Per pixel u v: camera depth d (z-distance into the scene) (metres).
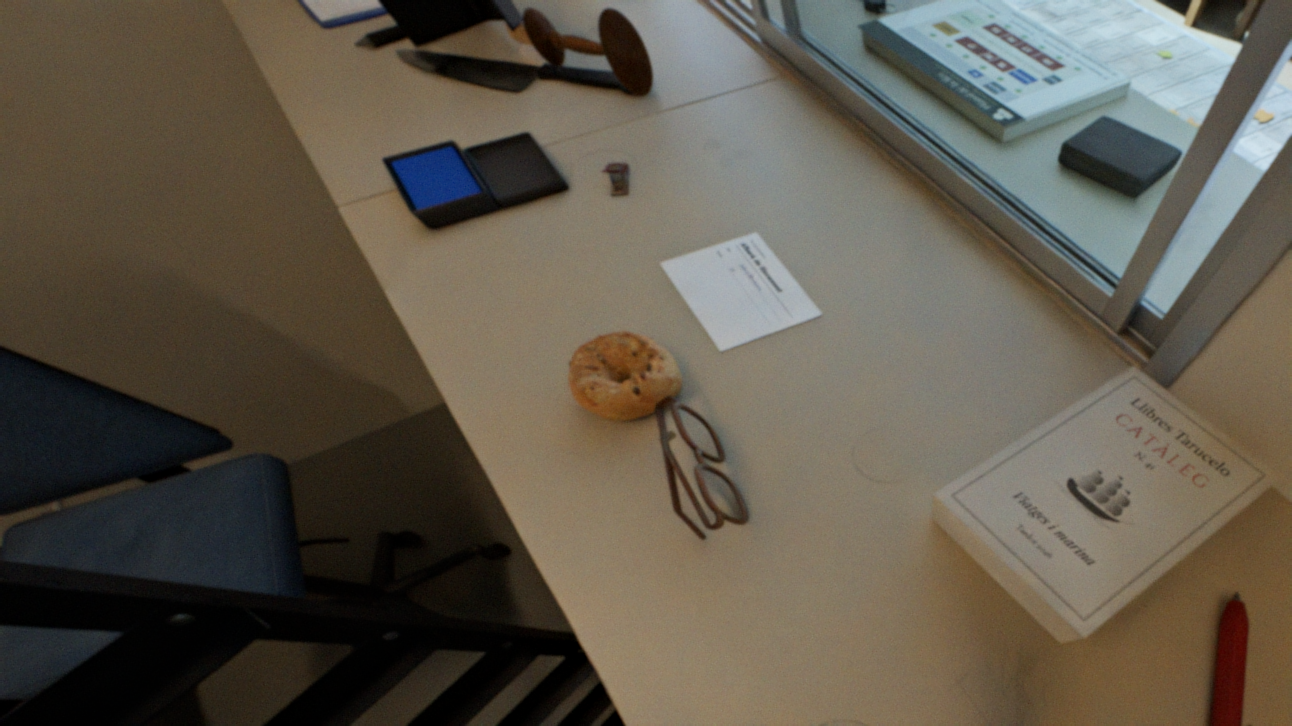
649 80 0.450
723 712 0.253
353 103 0.434
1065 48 0.487
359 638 0.433
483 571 1.207
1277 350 0.261
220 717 1.063
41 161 0.742
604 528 0.289
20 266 0.811
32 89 0.692
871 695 0.259
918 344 0.351
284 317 1.046
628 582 0.277
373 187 0.394
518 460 0.304
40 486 0.717
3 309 0.838
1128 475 0.270
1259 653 0.275
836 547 0.290
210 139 0.808
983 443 0.321
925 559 0.289
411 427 1.354
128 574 0.722
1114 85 0.466
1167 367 0.321
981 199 0.380
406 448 1.329
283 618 0.374
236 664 1.105
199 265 0.918
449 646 0.518
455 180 0.380
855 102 0.430
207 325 0.991
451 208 0.372
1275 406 0.282
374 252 0.367
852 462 0.312
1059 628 0.254
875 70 0.483
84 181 0.777
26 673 0.664
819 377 0.337
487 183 0.391
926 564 0.288
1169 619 0.280
